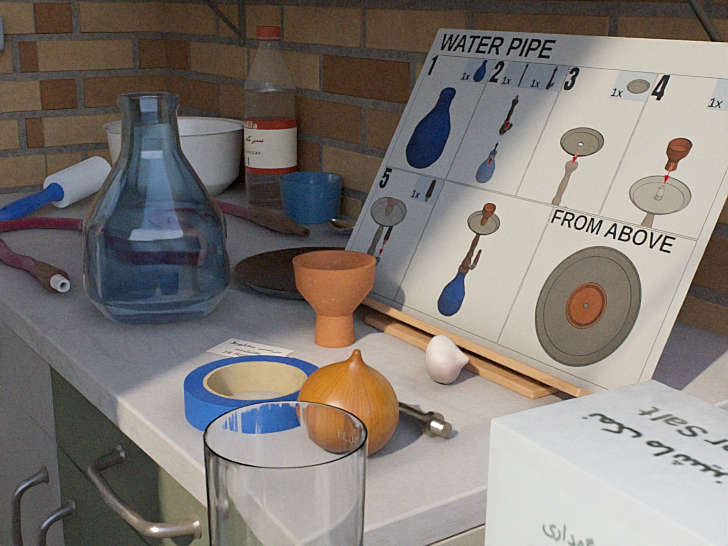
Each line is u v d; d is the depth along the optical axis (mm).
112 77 1892
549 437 294
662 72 840
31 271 1146
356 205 1473
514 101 962
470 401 814
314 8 1488
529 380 838
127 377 859
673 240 777
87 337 958
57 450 1132
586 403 320
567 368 812
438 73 1064
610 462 278
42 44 1806
